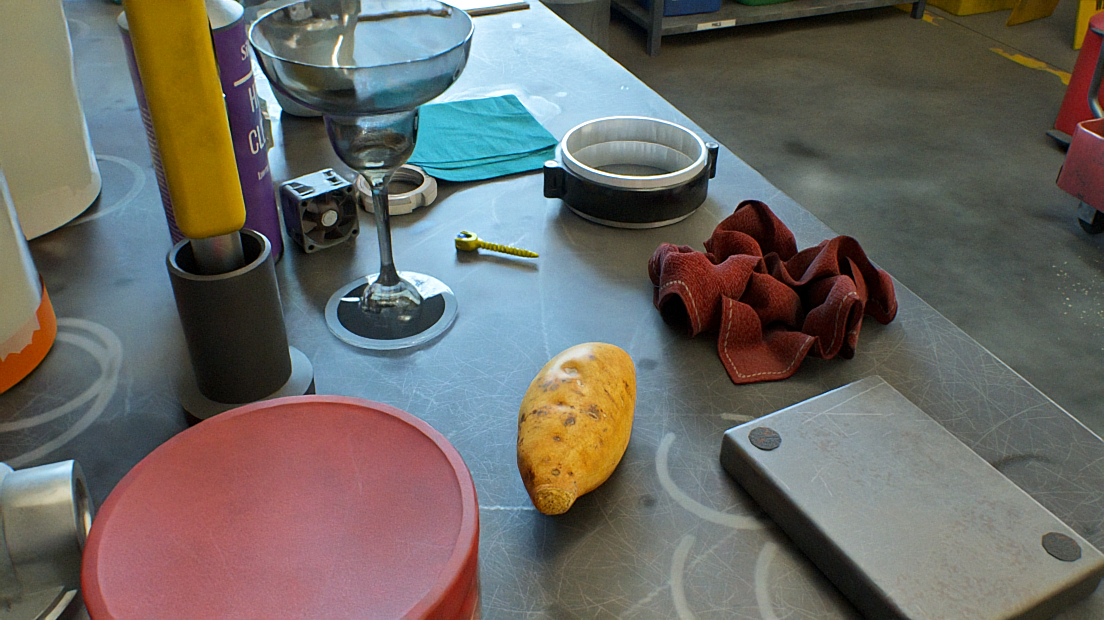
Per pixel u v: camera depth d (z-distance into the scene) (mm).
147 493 313
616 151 729
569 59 918
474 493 314
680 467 467
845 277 516
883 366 535
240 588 282
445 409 499
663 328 561
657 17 3367
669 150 717
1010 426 495
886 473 435
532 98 839
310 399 351
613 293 590
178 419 490
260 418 344
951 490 427
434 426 488
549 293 589
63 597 311
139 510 307
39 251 620
